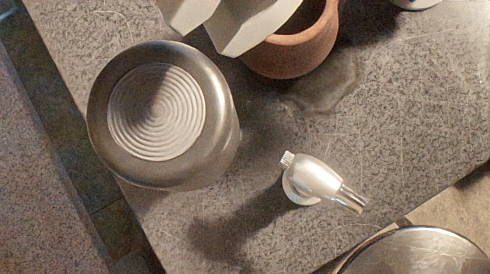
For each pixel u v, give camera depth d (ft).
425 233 3.070
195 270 2.481
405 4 2.454
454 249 3.009
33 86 5.458
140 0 2.794
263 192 2.480
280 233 2.427
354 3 2.545
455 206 4.355
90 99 1.767
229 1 1.467
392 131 2.395
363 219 2.352
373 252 3.124
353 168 2.406
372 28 2.503
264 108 2.553
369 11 2.521
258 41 1.407
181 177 1.654
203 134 1.654
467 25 2.397
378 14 2.509
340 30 2.538
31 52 5.532
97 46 2.799
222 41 1.437
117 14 2.808
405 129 2.383
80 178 5.174
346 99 2.472
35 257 3.627
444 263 3.011
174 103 1.692
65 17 2.869
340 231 2.366
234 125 1.783
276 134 2.517
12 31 5.624
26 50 5.548
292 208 2.436
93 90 1.769
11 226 3.706
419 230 3.081
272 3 1.344
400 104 2.409
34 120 3.849
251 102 2.572
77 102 2.767
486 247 4.220
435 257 3.031
